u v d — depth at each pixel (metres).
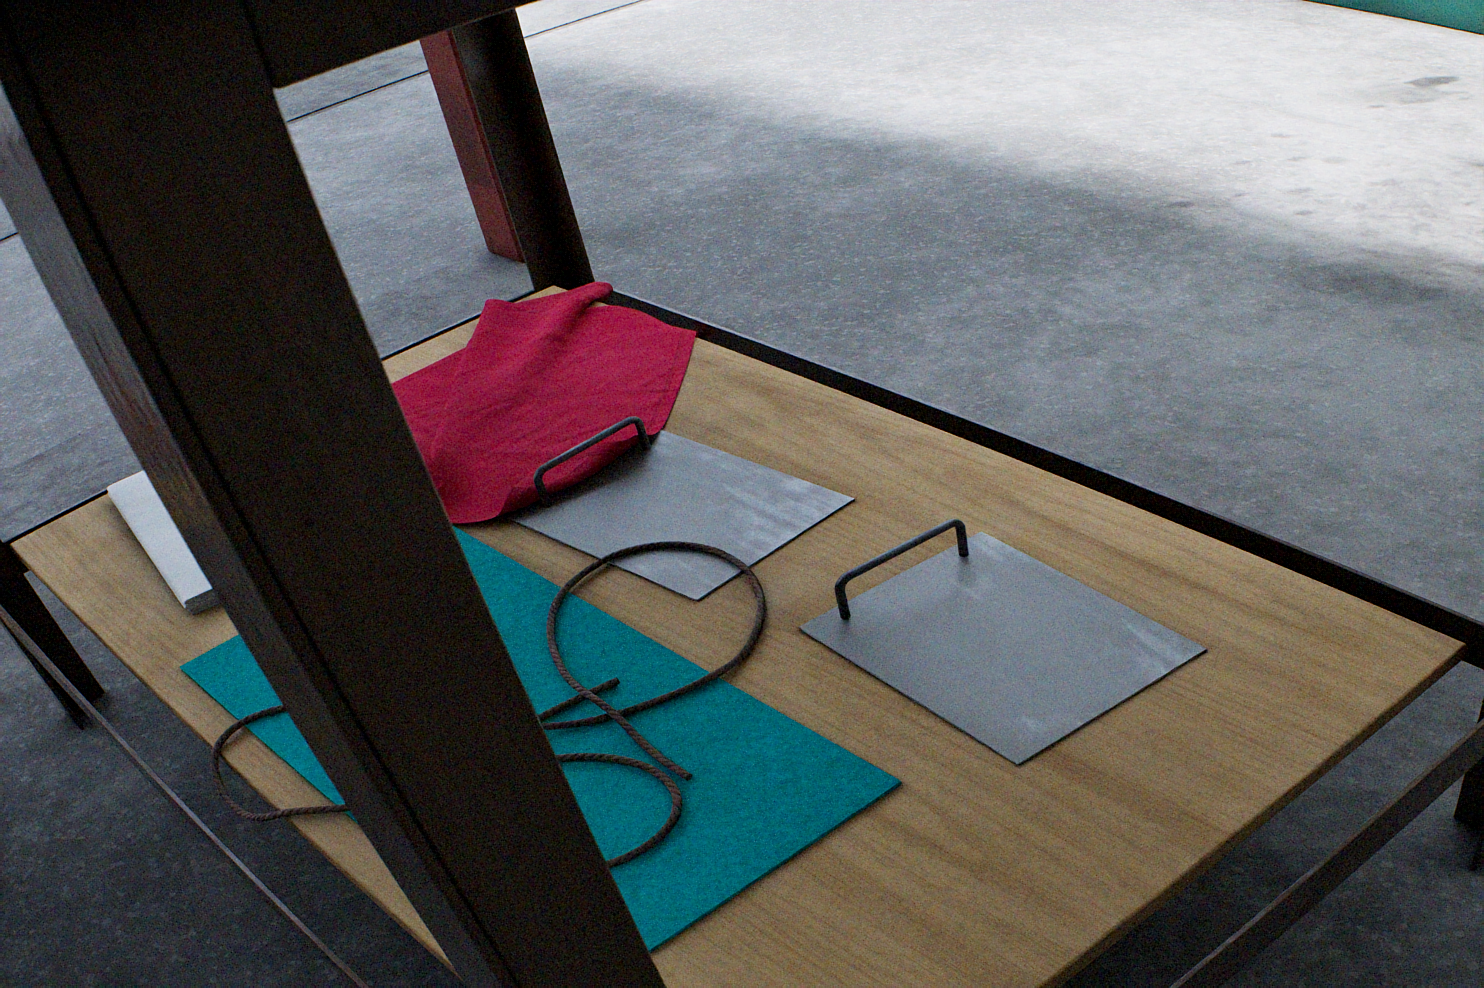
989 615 0.914
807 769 0.832
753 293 1.729
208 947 1.052
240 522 0.268
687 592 0.965
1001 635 0.899
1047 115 2.084
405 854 0.355
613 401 1.162
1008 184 1.900
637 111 2.286
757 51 2.468
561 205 1.315
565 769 0.852
